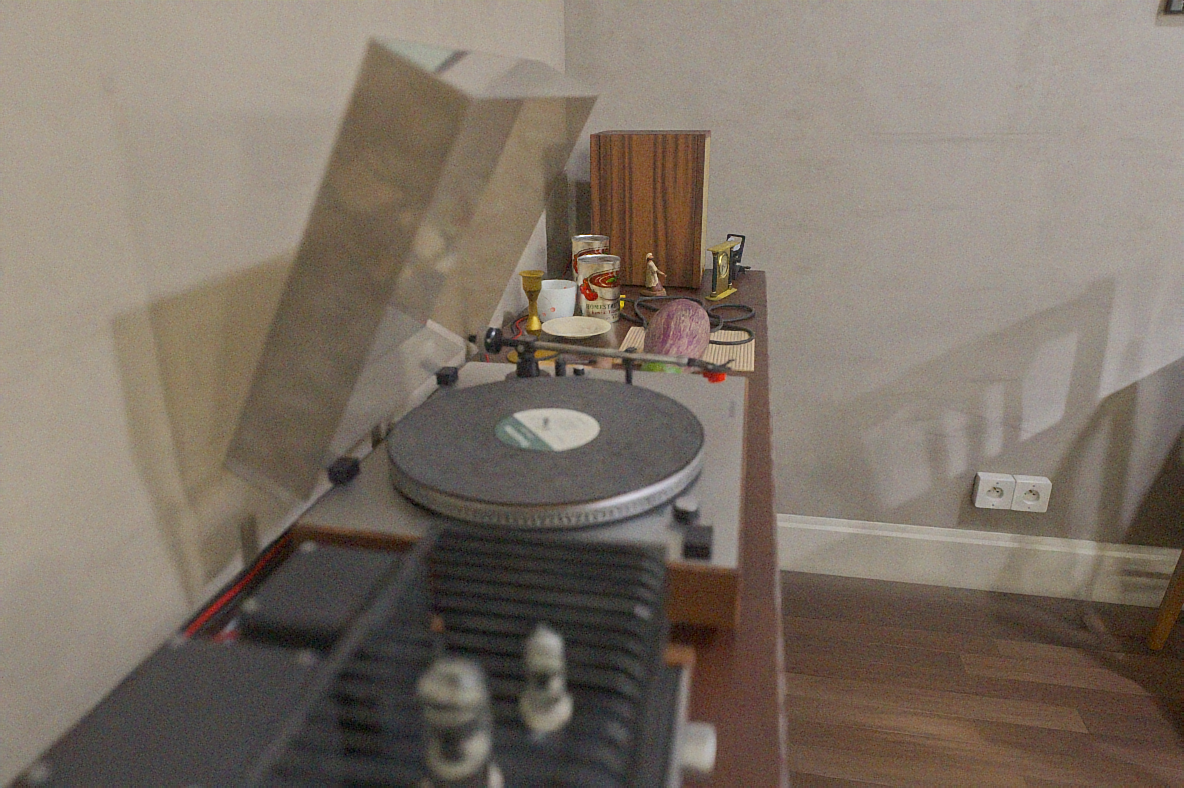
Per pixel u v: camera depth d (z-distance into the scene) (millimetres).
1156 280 1779
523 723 427
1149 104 1662
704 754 432
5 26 480
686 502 641
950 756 1588
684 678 455
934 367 1946
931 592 2109
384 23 961
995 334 1890
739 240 1930
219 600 659
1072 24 1638
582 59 1853
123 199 579
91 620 574
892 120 1769
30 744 530
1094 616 2006
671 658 467
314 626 387
